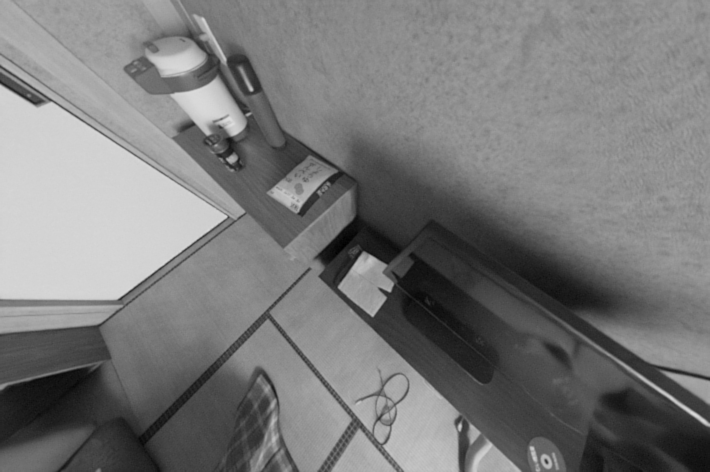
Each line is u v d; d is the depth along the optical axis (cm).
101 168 71.0
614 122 16.9
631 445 27.4
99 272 92.3
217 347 99.3
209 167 63.6
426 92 26.5
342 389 90.9
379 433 83.7
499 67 19.6
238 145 68.4
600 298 31.1
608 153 18.6
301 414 86.9
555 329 19.8
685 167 15.9
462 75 22.3
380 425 84.9
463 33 19.6
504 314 25.2
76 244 79.0
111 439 76.8
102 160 69.9
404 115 31.7
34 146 56.8
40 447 64.7
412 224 57.1
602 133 17.9
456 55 21.3
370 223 82.0
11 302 72.7
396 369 94.3
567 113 18.6
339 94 38.4
